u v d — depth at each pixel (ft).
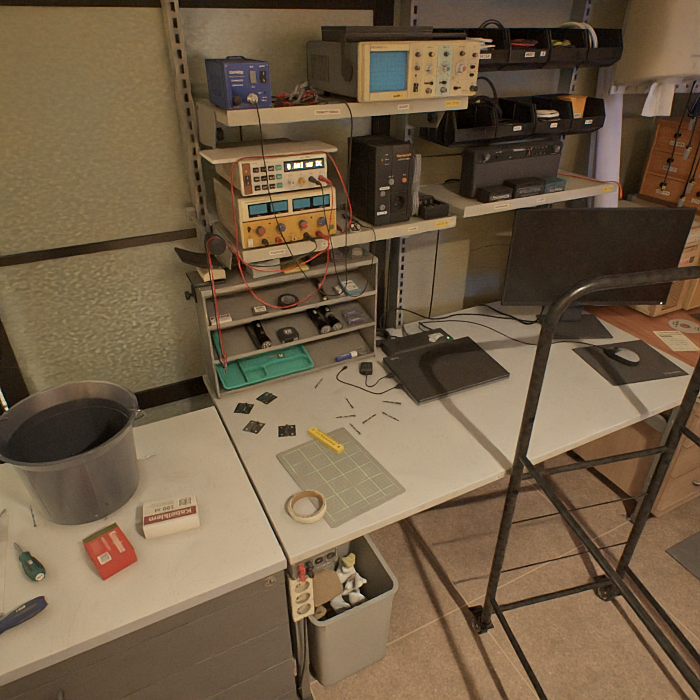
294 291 5.692
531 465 4.346
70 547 3.973
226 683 4.324
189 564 3.847
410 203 5.060
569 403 5.481
